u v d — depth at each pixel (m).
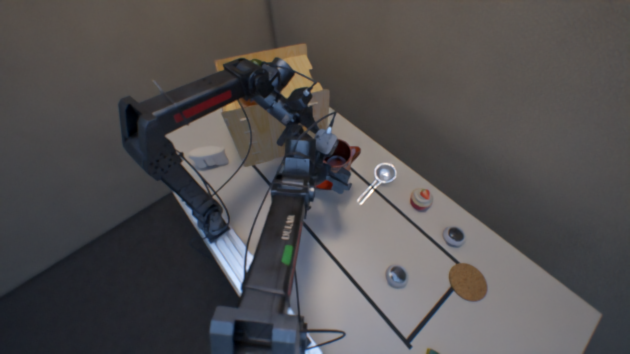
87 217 1.470
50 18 0.876
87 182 1.336
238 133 0.795
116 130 1.262
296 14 1.225
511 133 0.760
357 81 1.158
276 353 0.248
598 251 0.758
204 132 1.043
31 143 1.070
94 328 1.352
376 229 0.801
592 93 0.573
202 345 1.296
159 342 1.309
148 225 1.655
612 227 0.693
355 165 0.933
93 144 1.234
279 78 0.591
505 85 0.700
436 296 0.695
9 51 0.864
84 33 0.957
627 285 0.748
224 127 1.055
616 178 0.626
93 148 1.246
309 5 1.121
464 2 0.665
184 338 1.315
